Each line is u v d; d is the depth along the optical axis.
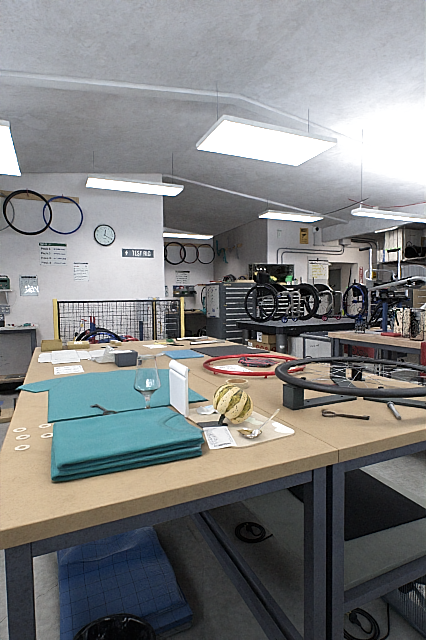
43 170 4.942
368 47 2.811
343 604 0.937
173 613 1.341
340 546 0.924
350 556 1.116
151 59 2.839
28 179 4.969
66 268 5.216
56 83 2.928
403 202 6.038
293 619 1.369
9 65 2.696
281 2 2.412
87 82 2.981
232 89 3.447
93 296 5.385
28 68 2.758
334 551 0.916
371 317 3.409
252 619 1.371
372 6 2.453
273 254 7.605
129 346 2.819
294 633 1.098
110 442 0.834
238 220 8.119
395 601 1.416
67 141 4.126
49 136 3.943
